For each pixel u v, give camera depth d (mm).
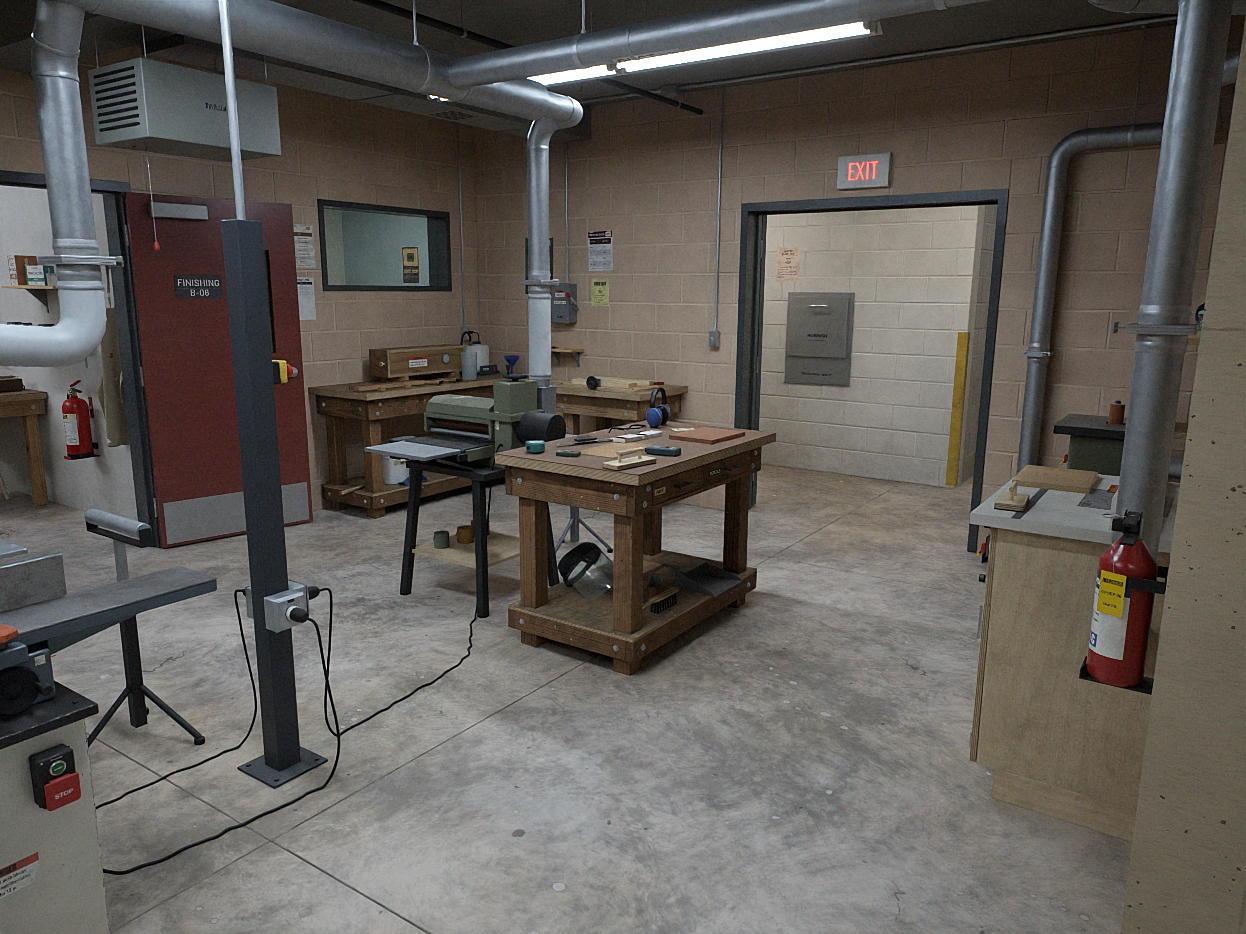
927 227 6744
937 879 2349
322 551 5194
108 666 3620
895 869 2387
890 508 6301
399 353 6184
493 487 6874
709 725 3160
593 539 5476
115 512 5835
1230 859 1654
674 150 5973
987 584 2628
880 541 5476
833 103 5313
